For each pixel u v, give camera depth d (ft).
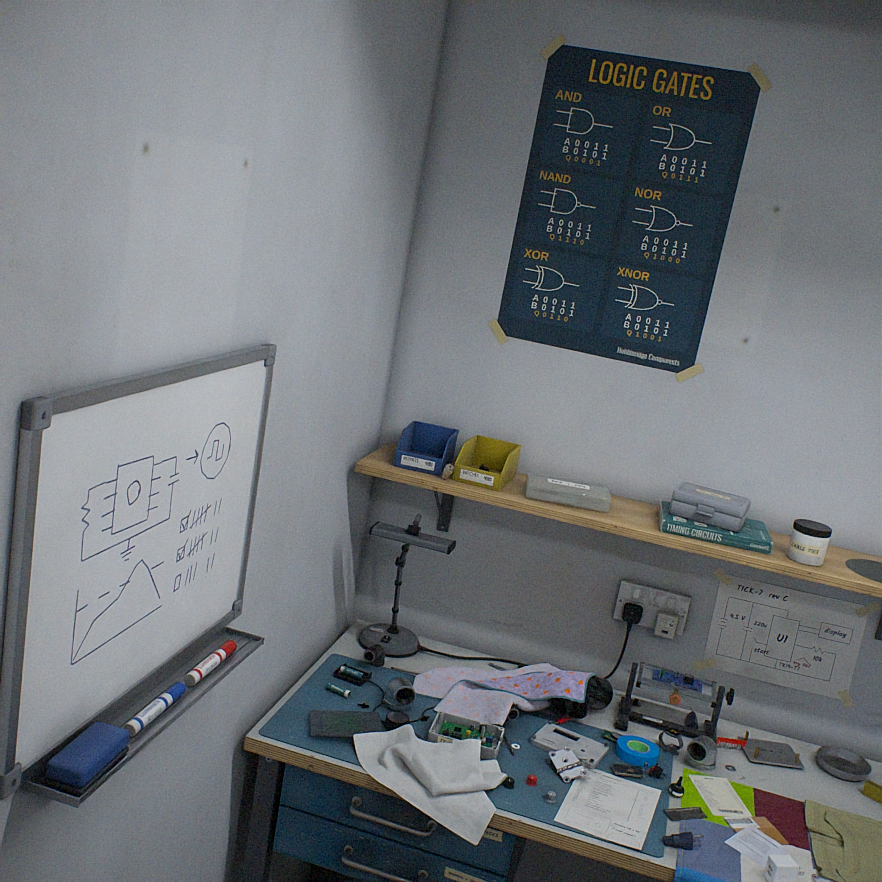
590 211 7.022
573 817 5.809
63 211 3.461
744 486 7.070
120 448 4.069
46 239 3.406
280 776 6.253
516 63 6.984
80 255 3.606
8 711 3.702
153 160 3.923
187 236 4.296
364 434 7.309
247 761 6.424
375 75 5.987
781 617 7.147
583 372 7.226
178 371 4.361
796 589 7.098
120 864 4.984
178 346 4.425
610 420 7.234
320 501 6.696
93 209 3.621
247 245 4.856
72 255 3.562
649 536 6.572
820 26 6.460
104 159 3.620
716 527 6.640
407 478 6.937
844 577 6.326
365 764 5.976
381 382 7.434
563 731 6.689
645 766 6.384
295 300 5.563
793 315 6.796
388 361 7.489
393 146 6.566
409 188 7.078
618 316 7.094
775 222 6.727
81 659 4.131
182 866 5.761
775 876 5.472
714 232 6.835
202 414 4.696
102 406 3.877
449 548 6.787
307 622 6.983
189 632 5.075
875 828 6.176
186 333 4.469
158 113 3.886
